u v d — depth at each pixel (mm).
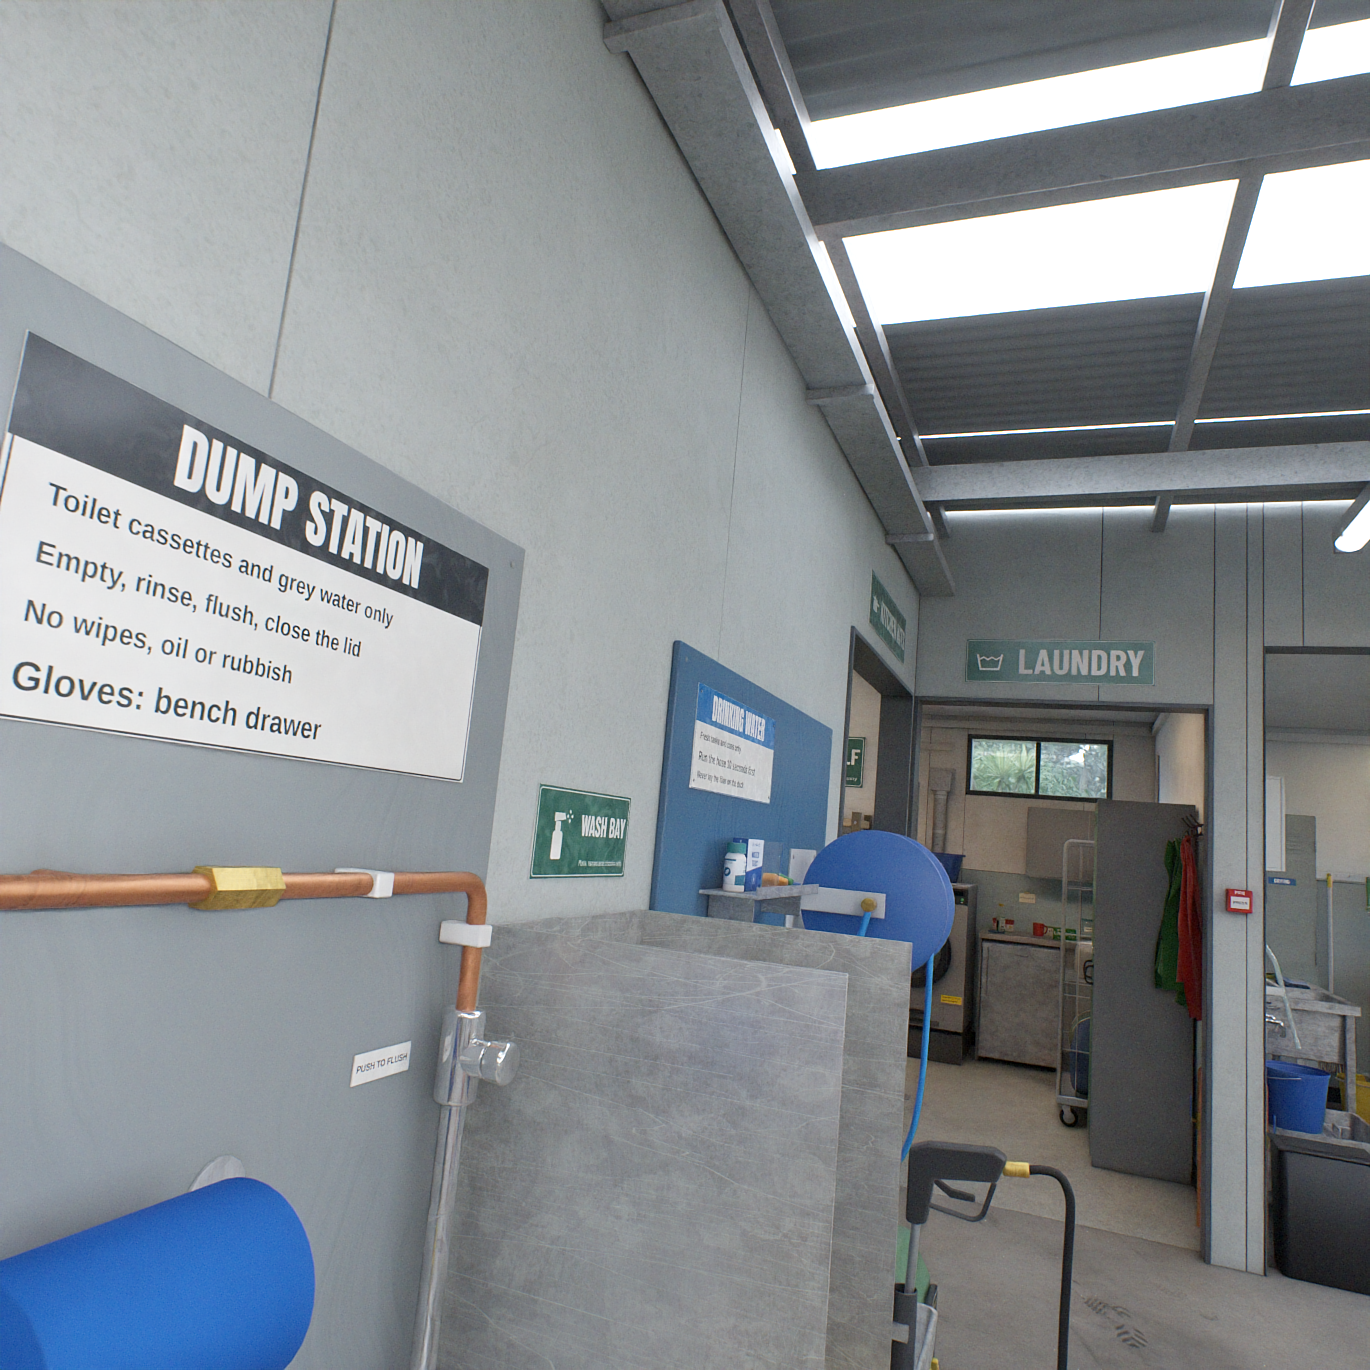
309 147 902
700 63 1492
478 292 1152
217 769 799
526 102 1239
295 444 869
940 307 2818
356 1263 973
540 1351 1085
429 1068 1077
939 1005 6786
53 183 675
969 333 2944
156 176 750
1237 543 4023
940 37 1875
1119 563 4178
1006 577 4343
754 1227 1025
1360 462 3129
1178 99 1980
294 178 880
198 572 774
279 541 852
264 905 786
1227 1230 3626
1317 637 3857
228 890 742
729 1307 1020
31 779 656
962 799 7827
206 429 778
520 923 1256
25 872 654
